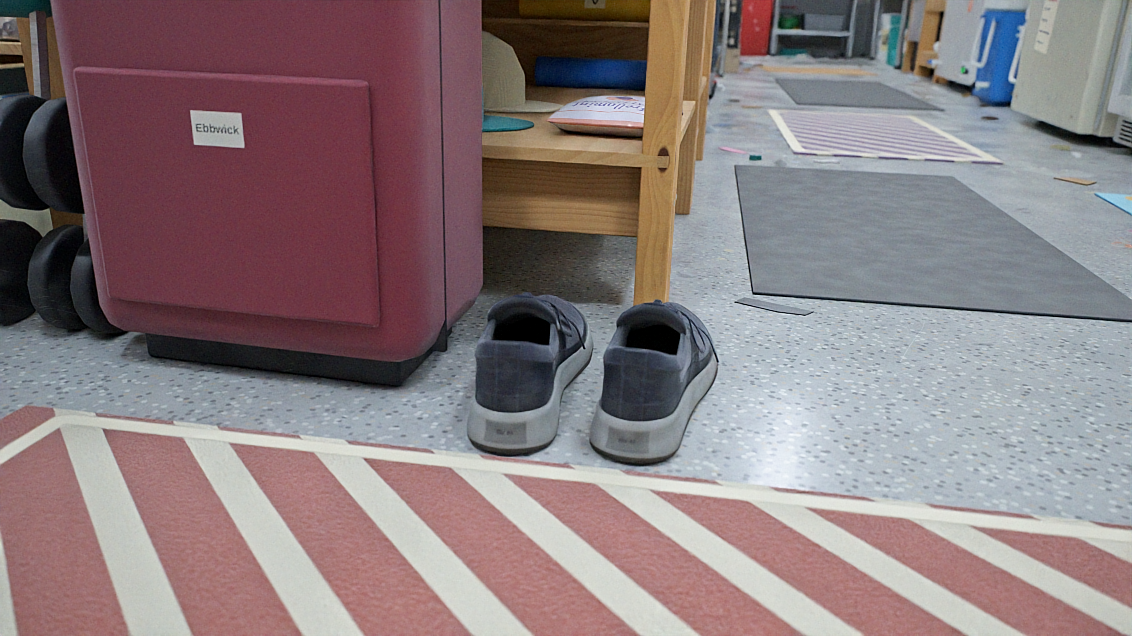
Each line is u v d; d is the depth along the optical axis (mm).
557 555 602
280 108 749
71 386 852
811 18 7457
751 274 1261
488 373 735
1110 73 2594
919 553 616
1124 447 790
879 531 641
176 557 588
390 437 770
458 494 673
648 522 644
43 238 946
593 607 551
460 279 905
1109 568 605
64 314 961
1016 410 858
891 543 627
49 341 960
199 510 643
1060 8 2867
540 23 1660
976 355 995
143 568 576
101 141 799
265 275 807
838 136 2702
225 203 791
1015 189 1971
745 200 1752
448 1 793
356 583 567
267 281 808
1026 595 574
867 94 4156
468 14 849
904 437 797
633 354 716
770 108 3486
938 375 937
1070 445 791
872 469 739
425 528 629
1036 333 1070
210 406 819
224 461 712
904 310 1140
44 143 845
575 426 800
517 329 961
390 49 727
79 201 897
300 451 731
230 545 603
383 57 728
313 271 794
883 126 2976
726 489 691
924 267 1320
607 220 1042
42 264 929
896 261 1348
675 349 927
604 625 535
